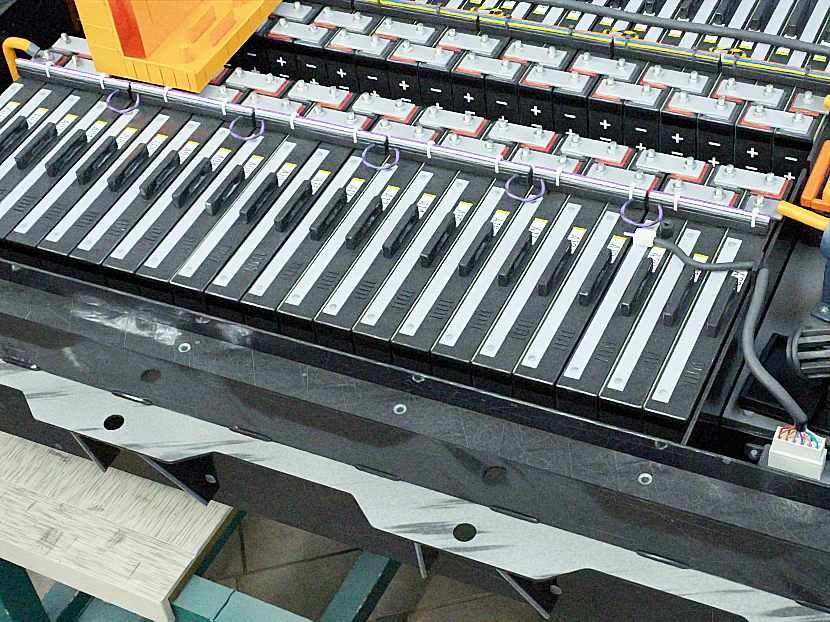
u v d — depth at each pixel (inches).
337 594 74.18
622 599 46.46
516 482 44.72
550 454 44.06
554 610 48.61
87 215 54.66
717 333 46.90
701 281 48.84
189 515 62.93
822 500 41.37
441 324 48.67
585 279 49.45
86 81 59.98
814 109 54.29
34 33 65.46
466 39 59.87
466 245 51.23
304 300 50.19
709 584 43.36
